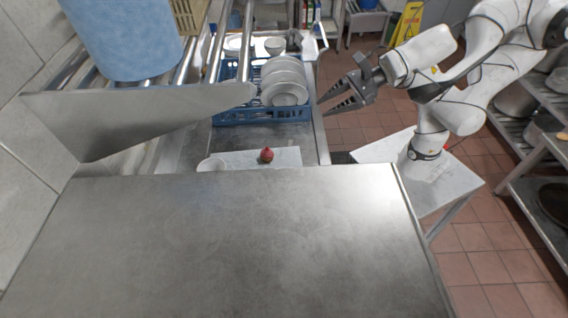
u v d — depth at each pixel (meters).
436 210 1.069
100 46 0.501
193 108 0.566
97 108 0.557
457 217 1.991
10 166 0.509
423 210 1.041
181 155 1.274
